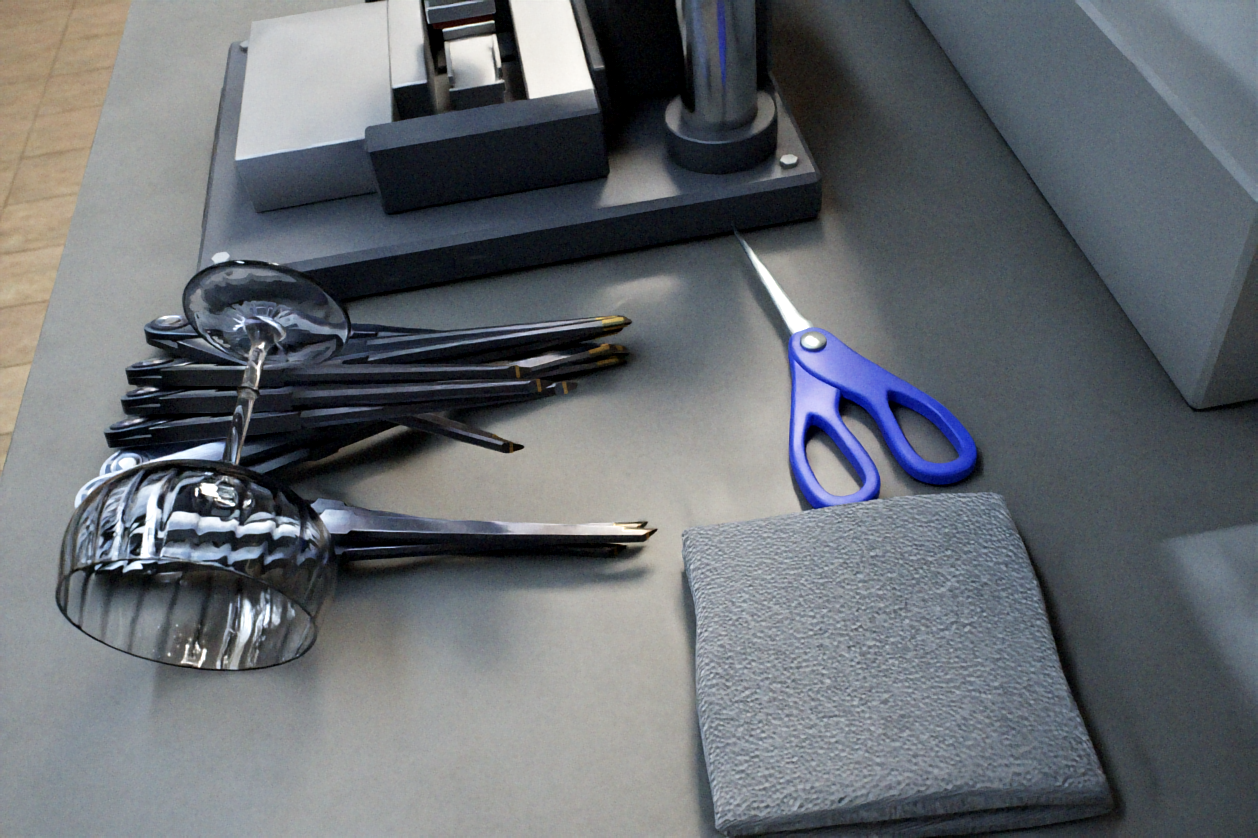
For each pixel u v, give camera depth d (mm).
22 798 460
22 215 2365
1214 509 497
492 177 639
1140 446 523
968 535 469
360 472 559
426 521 506
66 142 2540
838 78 750
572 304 627
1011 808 406
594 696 465
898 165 682
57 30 2904
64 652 505
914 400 543
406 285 643
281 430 525
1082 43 570
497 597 502
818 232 647
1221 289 490
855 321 596
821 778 406
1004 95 673
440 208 646
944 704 419
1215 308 497
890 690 427
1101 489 509
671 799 433
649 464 545
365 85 673
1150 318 553
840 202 664
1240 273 477
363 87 672
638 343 601
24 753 473
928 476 515
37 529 555
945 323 589
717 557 475
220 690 484
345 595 511
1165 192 520
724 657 441
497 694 470
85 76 2731
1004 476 520
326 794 448
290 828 440
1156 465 515
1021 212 642
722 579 466
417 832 434
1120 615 467
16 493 572
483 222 633
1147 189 535
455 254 633
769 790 406
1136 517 498
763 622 449
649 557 509
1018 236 629
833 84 746
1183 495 503
